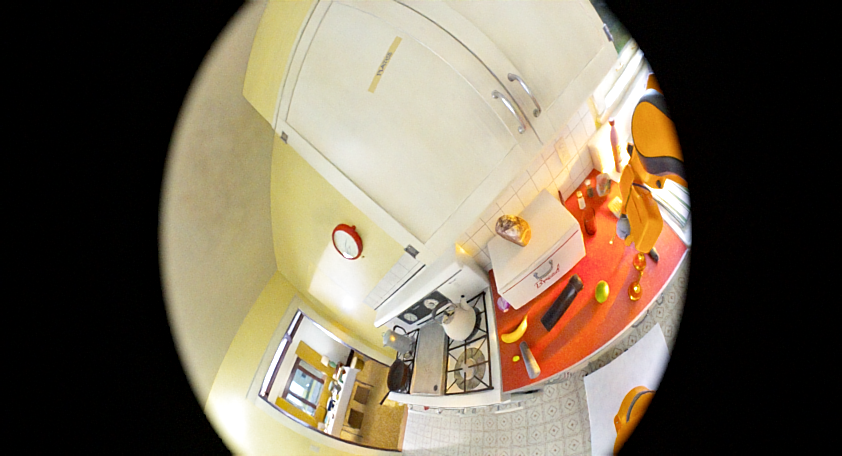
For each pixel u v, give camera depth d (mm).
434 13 169
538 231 516
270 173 769
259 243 944
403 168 390
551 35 130
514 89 238
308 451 536
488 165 354
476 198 396
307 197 848
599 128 357
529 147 299
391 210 459
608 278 281
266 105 289
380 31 203
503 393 420
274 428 455
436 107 302
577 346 290
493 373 524
